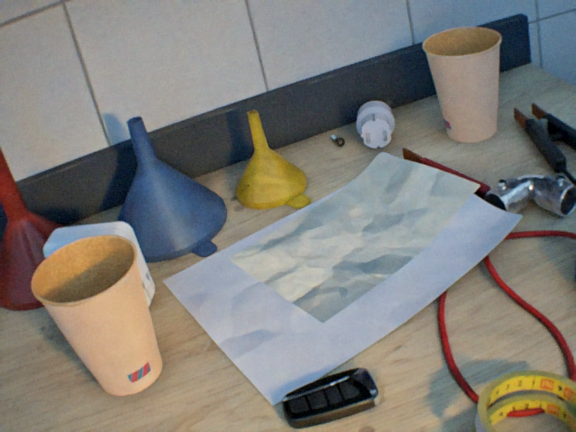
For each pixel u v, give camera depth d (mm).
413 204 714
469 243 648
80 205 840
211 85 853
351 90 896
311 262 686
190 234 743
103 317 527
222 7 816
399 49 910
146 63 814
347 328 600
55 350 648
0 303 722
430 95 938
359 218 731
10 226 720
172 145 848
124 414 562
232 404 552
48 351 649
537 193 669
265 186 783
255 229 757
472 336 561
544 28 977
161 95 837
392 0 882
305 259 692
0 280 723
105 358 551
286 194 784
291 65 876
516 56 957
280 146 897
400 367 551
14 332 683
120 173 841
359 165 825
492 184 738
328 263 680
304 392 531
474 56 749
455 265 631
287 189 785
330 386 531
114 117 829
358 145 865
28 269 712
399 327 589
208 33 824
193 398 565
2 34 740
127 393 579
